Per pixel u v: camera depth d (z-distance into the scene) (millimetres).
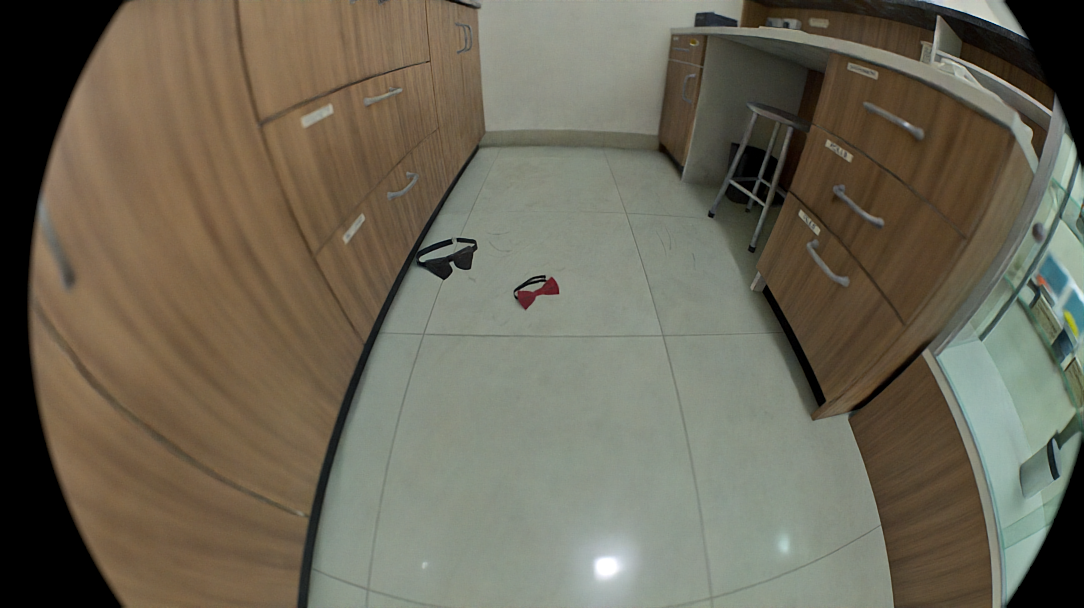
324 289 477
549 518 483
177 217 167
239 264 278
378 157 622
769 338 772
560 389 671
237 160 244
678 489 516
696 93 1125
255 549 213
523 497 509
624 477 538
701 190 1399
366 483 493
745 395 654
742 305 859
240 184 260
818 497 462
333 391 491
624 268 958
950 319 338
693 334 783
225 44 149
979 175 156
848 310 490
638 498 508
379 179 642
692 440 586
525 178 1407
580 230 1098
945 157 214
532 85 1506
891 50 467
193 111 148
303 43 288
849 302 487
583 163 1555
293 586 249
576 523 477
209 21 104
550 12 1203
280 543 265
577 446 582
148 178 114
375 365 690
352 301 571
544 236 1067
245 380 283
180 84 112
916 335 364
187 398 181
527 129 1693
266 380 325
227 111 201
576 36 1305
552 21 1241
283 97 294
